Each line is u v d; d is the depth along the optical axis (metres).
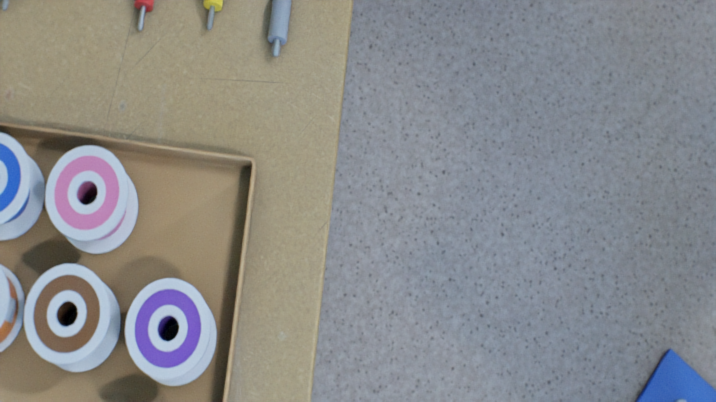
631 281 1.406
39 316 0.541
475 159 1.443
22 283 0.577
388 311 1.388
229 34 0.618
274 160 0.600
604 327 1.390
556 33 1.491
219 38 0.617
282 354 0.573
